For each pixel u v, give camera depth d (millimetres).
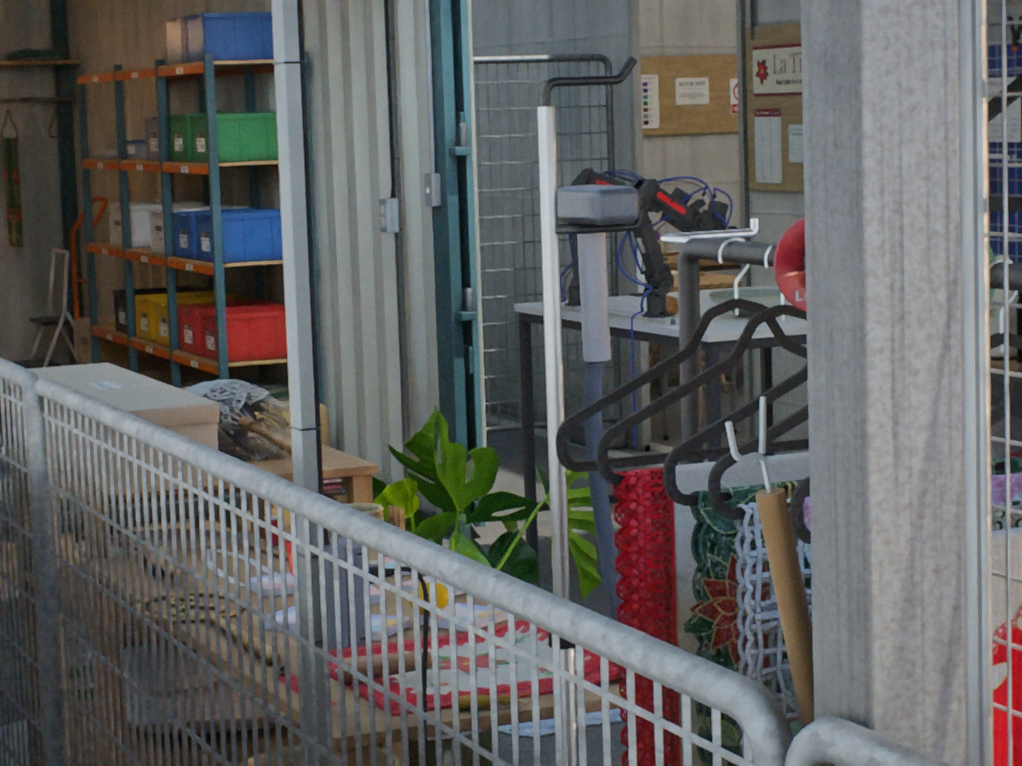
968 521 1689
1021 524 2123
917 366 1622
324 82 9679
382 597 2512
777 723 1737
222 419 4640
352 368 9723
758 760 1735
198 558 4278
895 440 1620
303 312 2881
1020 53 7616
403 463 4946
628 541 2405
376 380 9473
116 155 11545
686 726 1871
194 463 3116
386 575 2974
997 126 7743
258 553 2925
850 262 1612
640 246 7219
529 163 11704
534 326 11808
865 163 1590
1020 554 2015
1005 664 2020
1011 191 7726
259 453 4699
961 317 1672
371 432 9523
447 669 3364
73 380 4786
